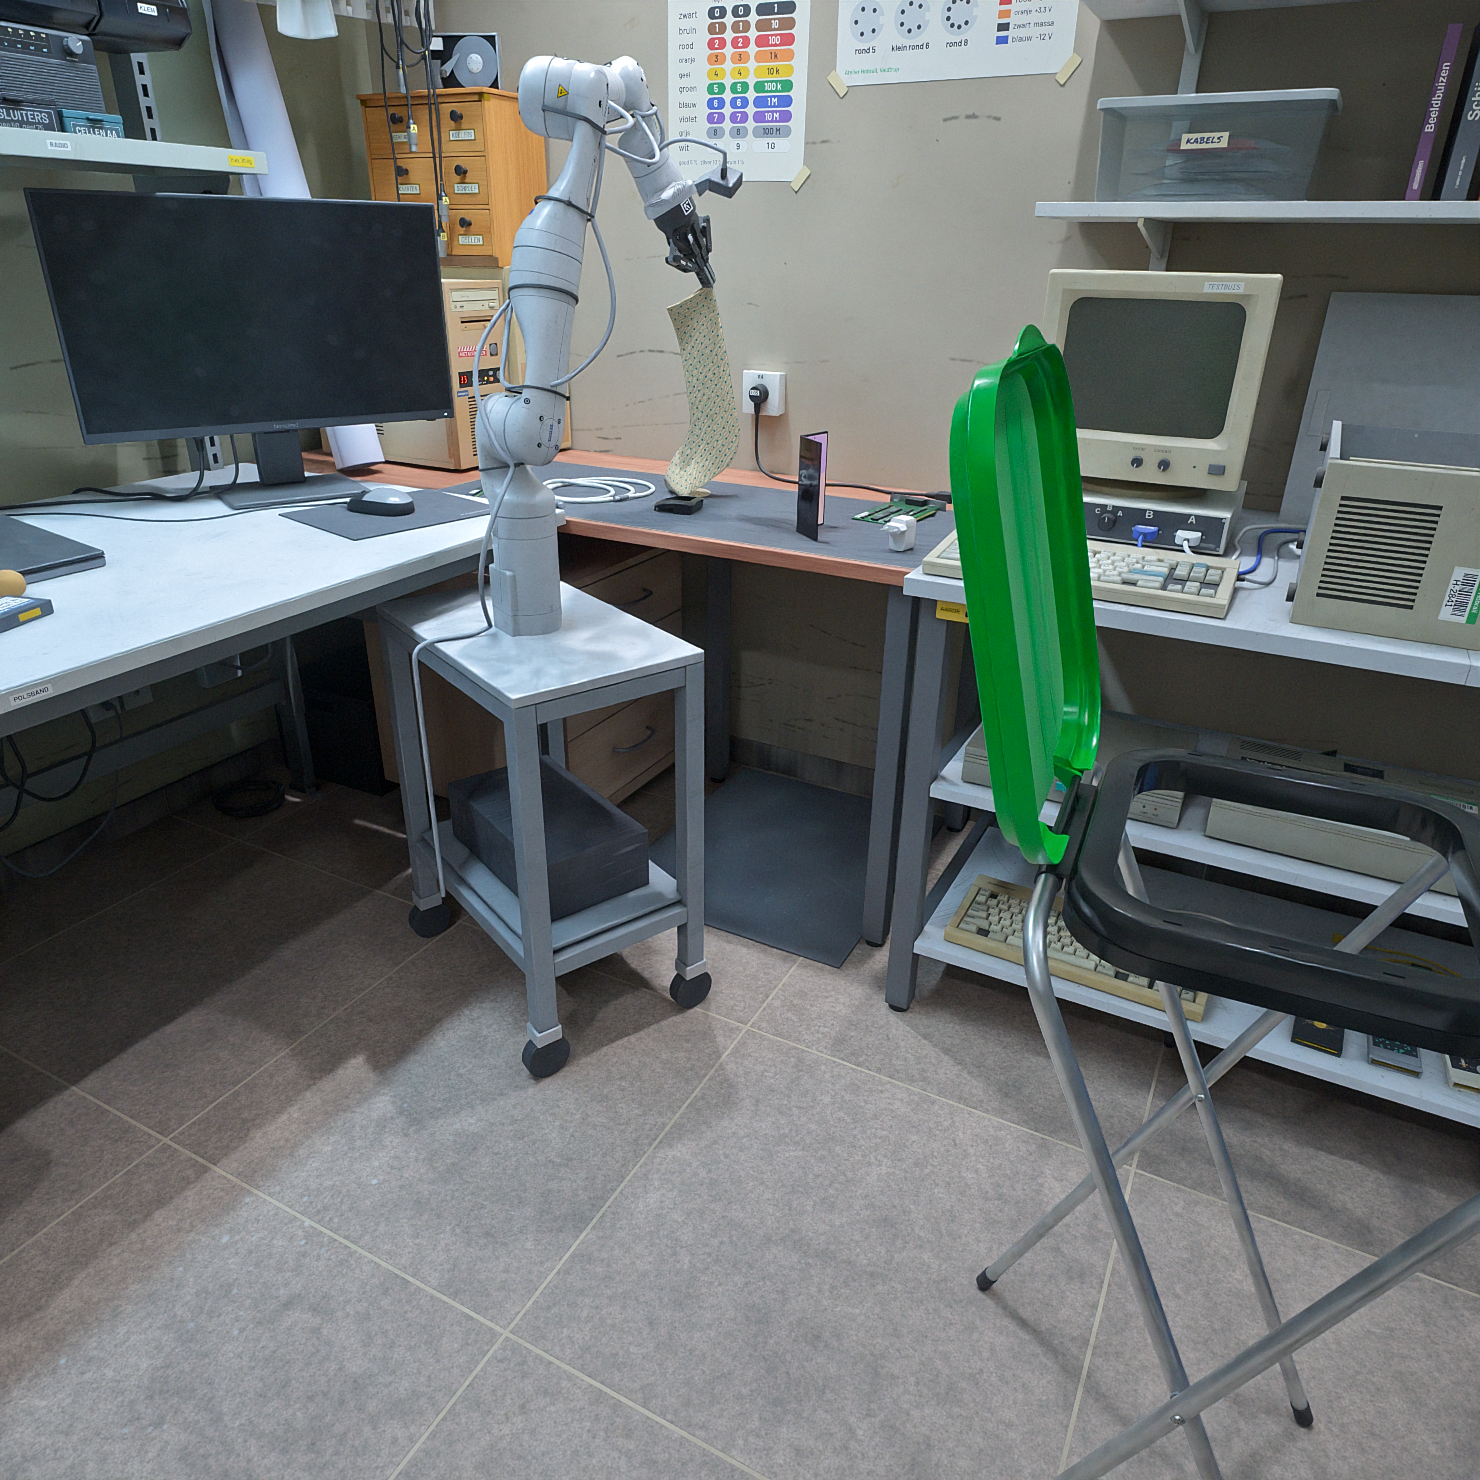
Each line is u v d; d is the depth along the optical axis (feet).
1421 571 3.895
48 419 6.263
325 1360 3.870
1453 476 3.743
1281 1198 4.609
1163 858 7.040
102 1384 3.776
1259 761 4.918
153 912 6.421
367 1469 3.529
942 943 5.442
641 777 7.513
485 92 6.622
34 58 4.842
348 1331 3.975
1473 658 3.832
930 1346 3.959
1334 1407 3.774
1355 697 6.159
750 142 6.619
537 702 4.398
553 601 5.010
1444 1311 4.126
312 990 5.778
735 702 8.258
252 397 5.827
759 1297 4.132
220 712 7.054
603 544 7.091
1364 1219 4.515
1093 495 5.337
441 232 7.017
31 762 6.598
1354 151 5.250
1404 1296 4.183
